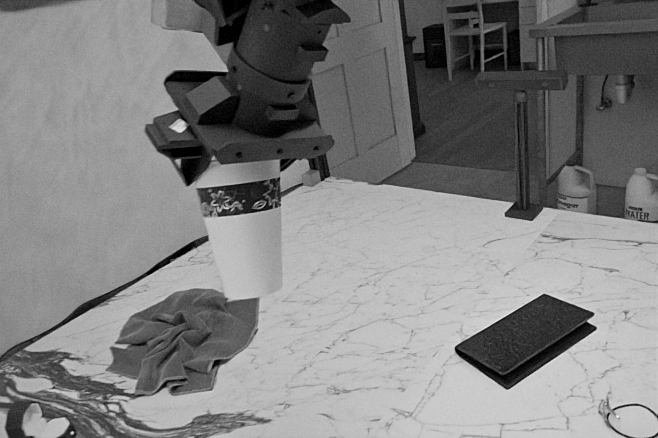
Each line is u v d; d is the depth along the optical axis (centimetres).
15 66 97.8
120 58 112.6
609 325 82.4
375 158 329.2
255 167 43.8
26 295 104.7
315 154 45.2
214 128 40.3
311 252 118.9
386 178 342.1
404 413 74.0
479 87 110.8
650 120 255.6
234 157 39.6
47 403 89.0
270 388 82.9
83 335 105.4
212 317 98.8
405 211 129.1
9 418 76.9
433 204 129.8
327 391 80.2
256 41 37.8
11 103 98.6
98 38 109.1
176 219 129.5
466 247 109.6
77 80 107.3
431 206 129.1
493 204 124.5
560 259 100.2
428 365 81.4
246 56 38.7
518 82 105.1
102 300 141.7
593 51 210.8
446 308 92.9
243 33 38.8
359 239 120.4
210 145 38.6
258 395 82.0
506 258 103.6
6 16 95.8
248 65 38.7
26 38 99.0
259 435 75.0
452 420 71.5
